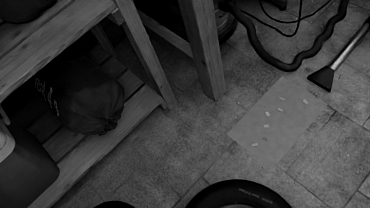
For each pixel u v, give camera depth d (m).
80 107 0.957
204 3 0.803
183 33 1.224
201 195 0.954
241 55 1.287
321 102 1.107
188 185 1.051
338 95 1.110
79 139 1.114
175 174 1.080
